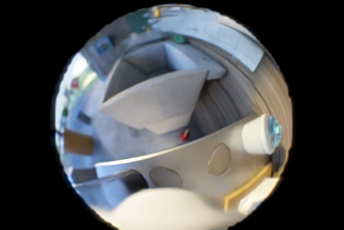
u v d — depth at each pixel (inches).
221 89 13.15
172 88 10.60
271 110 3.99
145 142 40.01
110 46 43.49
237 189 3.60
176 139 39.16
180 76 8.78
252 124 4.20
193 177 4.73
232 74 8.64
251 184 2.97
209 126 25.11
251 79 5.66
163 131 36.47
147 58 21.54
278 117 2.90
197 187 4.39
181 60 13.68
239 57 5.28
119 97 8.67
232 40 4.04
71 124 63.36
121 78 15.06
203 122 29.48
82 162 36.67
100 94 63.49
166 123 27.30
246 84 6.94
